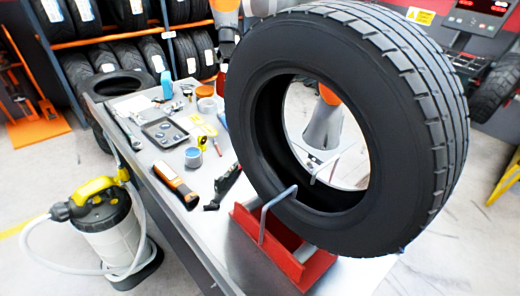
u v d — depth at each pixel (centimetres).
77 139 254.3
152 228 187.2
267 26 52.6
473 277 175.4
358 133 293.0
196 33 299.4
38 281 155.9
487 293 167.9
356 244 59.9
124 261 146.3
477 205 223.9
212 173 110.7
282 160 97.0
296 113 316.1
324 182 83.0
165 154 117.7
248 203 88.1
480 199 229.4
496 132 300.4
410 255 184.5
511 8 221.5
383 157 45.2
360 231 57.3
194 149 114.5
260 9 108.2
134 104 146.7
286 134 87.5
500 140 300.8
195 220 92.9
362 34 39.9
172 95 157.1
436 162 39.8
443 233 200.2
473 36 280.0
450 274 175.9
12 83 225.3
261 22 54.6
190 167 112.4
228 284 69.6
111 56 250.6
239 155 84.7
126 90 245.1
